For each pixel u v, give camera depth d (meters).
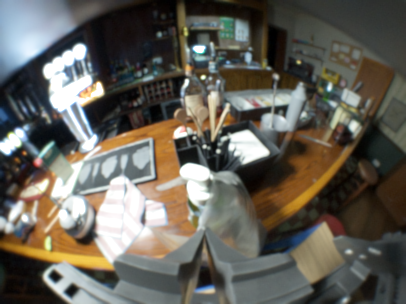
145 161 0.423
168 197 0.340
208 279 0.730
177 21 1.260
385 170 0.746
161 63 1.848
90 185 0.345
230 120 0.597
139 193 0.333
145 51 1.494
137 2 0.792
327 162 0.375
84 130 0.459
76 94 0.358
